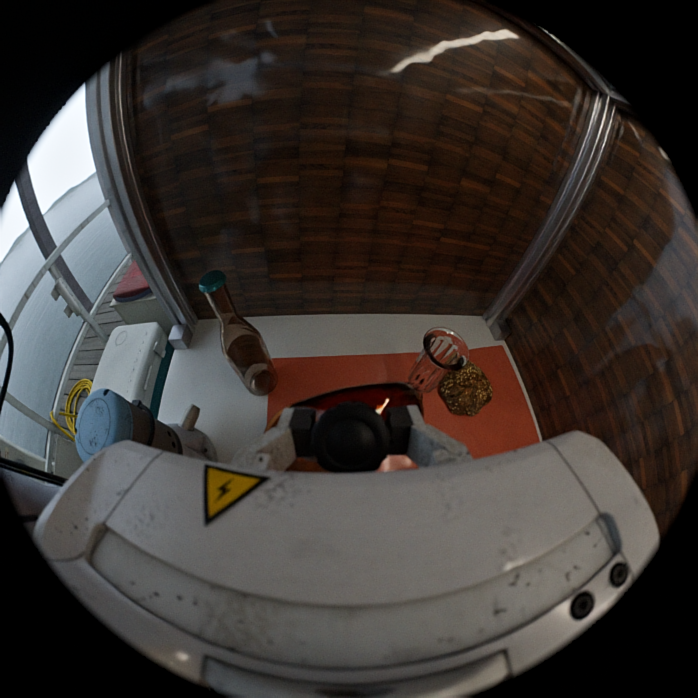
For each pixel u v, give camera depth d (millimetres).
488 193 278
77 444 106
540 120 145
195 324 446
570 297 303
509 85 115
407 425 91
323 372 418
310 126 197
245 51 88
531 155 204
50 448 336
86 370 1029
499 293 474
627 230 142
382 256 384
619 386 194
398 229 340
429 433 84
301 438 94
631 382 169
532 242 347
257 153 216
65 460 406
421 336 488
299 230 327
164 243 289
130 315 1007
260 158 223
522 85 105
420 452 88
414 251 378
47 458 296
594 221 207
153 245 272
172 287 352
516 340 469
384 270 411
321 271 400
